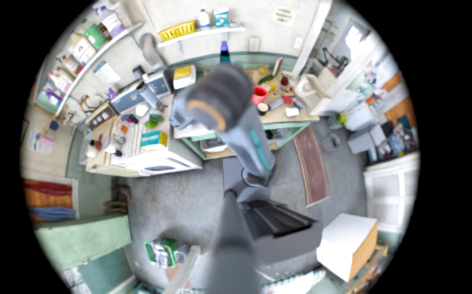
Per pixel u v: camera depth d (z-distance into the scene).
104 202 1.135
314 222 0.185
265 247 0.184
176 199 1.413
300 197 1.258
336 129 1.447
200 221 1.311
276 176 1.375
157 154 0.644
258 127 0.205
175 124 0.387
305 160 1.378
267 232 0.209
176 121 0.363
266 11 0.259
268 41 0.493
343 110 1.260
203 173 1.478
